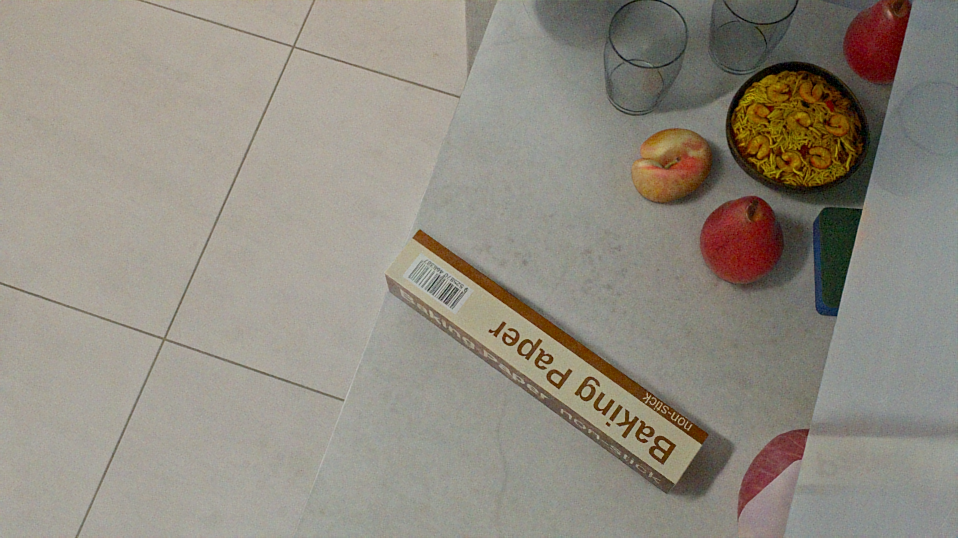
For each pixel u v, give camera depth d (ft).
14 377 6.555
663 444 3.208
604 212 3.630
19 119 7.108
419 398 3.434
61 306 6.696
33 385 6.538
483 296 3.360
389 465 3.368
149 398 6.506
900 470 1.087
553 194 3.653
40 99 7.153
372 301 6.686
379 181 6.942
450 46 7.250
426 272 3.386
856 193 3.643
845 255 3.461
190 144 7.039
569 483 3.345
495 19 3.870
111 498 6.319
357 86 7.161
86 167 6.994
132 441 6.424
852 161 3.497
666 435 3.216
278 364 6.565
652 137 3.608
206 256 6.791
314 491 3.345
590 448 3.379
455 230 3.615
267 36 7.288
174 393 6.514
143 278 6.749
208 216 6.877
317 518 3.319
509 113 3.751
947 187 1.236
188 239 6.828
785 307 3.518
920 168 1.389
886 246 1.442
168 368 6.564
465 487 3.344
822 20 3.856
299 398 6.497
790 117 3.523
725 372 3.452
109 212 6.892
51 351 6.605
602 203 3.640
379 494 3.340
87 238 6.837
